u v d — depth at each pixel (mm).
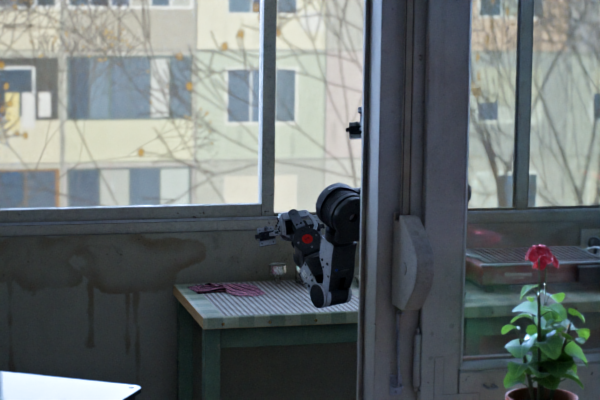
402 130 2612
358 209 3523
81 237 4199
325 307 3980
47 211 4182
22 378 3159
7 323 4178
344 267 3588
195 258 4289
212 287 4196
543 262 2582
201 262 4295
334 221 3510
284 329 3938
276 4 4317
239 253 4319
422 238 2564
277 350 4386
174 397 4327
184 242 4275
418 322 2691
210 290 4145
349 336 3986
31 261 4173
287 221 3728
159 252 4260
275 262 4349
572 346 2591
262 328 3923
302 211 3732
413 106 2635
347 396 4459
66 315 4217
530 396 2584
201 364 4334
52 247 4183
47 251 4180
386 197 2645
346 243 3564
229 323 3856
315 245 3672
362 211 2710
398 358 2675
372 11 2648
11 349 4191
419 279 2538
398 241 2623
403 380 2698
